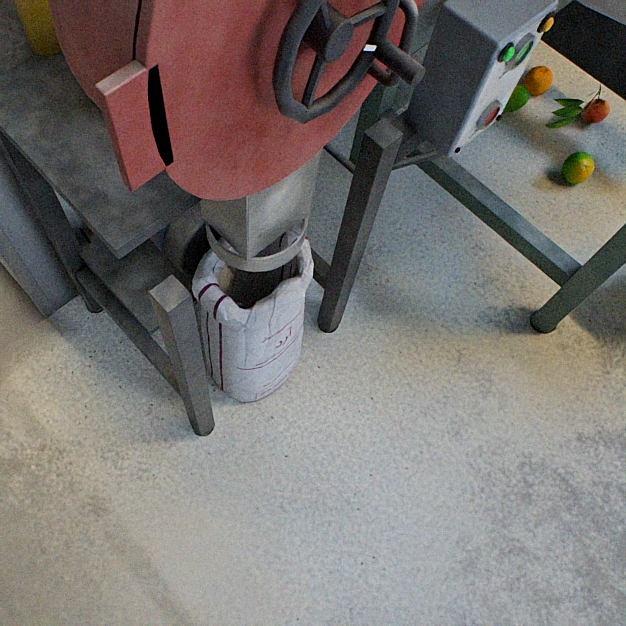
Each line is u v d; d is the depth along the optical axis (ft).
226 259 2.646
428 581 3.699
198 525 3.833
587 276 3.582
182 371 2.871
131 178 1.571
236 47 1.472
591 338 4.214
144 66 1.329
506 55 2.099
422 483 3.898
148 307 3.554
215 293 2.958
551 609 3.637
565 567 3.715
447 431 4.010
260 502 3.874
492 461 3.939
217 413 4.076
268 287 3.655
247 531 3.815
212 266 3.044
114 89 1.313
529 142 4.777
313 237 4.519
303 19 1.387
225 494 3.895
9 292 4.407
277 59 1.471
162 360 3.595
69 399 4.126
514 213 3.865
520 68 2.348
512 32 2.072
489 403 4.070
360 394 4.104
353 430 4.022
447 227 4.530
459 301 4.324
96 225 2.326
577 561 3.725
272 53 1.581
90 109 2.515
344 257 3.354
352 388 4.119
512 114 4.871
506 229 3.875
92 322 4.315
